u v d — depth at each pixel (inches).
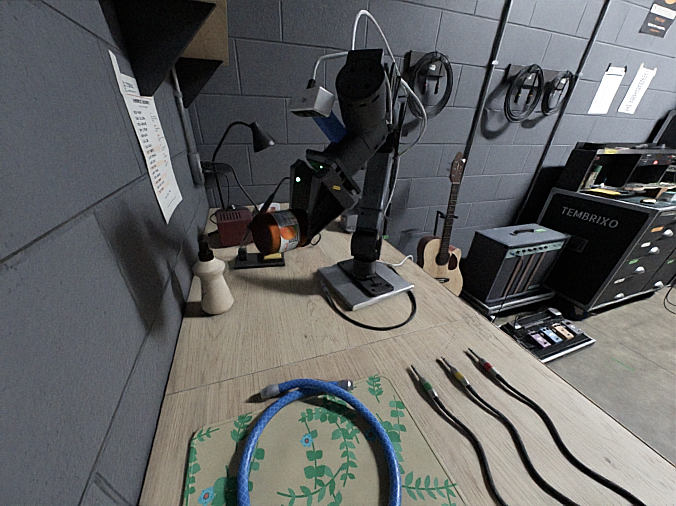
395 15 45.75
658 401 53.69
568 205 72.43
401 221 69.32
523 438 14.44
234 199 52.46
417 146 59.90
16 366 7.01
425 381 17.04
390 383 17.27
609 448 14.02
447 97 53.87
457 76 54.81
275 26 41.23
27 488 6.78
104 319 11.40
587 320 76.56
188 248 29.12
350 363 18.82
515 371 18.46
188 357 18.98
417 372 17.80
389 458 12.93
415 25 47.53
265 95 45.42
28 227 8.09
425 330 22.02
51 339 8.34
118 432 11.15
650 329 73.50
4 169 7.52
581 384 57.13
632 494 12.04
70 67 11.51
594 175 72.05
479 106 59.98
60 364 8.56
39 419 7.46
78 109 11.70
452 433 14.63
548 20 55.13
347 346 20.26
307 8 41.39
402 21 46.55
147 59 19.20
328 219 14.96
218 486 12.16
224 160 48.38
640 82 72.44
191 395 16.34
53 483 7.58
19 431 6.81
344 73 11.78
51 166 9.48
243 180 51.23
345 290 25.95
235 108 44.93
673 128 80.34
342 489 12.16
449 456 13.59
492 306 71.88
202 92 42.37
